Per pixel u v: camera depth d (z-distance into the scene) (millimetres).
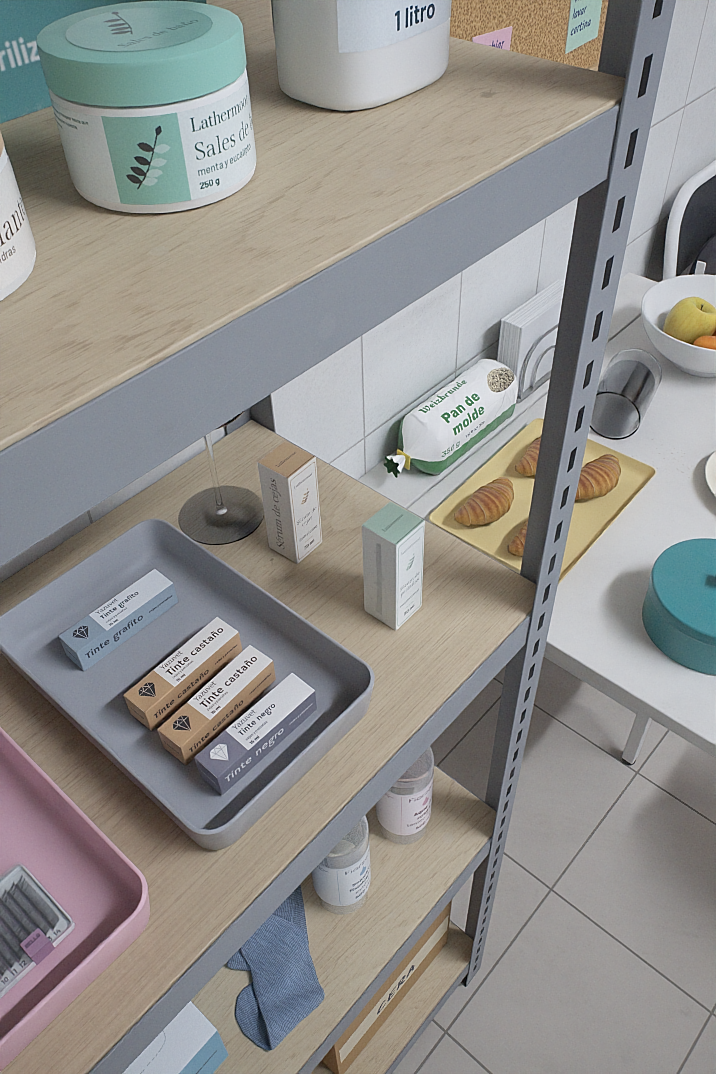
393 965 985
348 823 661
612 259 542
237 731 653
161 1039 841
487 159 414
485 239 426
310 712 688
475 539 1116
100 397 292
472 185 401
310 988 941
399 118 453
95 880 603
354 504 867
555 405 659
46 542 833
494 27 968
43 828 631
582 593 1052
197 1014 855
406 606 747
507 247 1224
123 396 299
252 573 805
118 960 569
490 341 1314
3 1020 542
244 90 375
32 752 678
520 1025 1391
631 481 1186
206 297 331
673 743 1740
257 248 358
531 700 892
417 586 745
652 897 1528
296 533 786
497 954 1467
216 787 641
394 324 1103
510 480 1193
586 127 449
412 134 437
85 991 556
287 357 354
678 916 1504
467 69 503
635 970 1444
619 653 988
